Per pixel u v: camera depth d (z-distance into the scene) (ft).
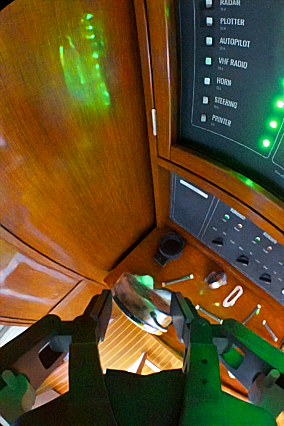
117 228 1.376
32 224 0.641
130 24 0.324
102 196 1.006
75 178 0.750
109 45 0.375
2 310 0.572
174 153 0.833
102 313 0.231
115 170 0.967
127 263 1.615
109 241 1.384
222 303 1.252
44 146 0.503
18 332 2.839
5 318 0.597
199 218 1.330
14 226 0.541
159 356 2.858
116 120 0.732
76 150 0.657
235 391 0.599
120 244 1.587
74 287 1.275
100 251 1.349
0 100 0.213
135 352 2.956
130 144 0.931
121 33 0.350
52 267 0.919
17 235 0.576
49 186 0.636
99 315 0.216
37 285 0.847
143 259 1.631
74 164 0.695
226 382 0.720
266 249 0.866
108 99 0.605
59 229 0.831
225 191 0.736
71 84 0.414
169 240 1.714
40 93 0.337
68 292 1.241
